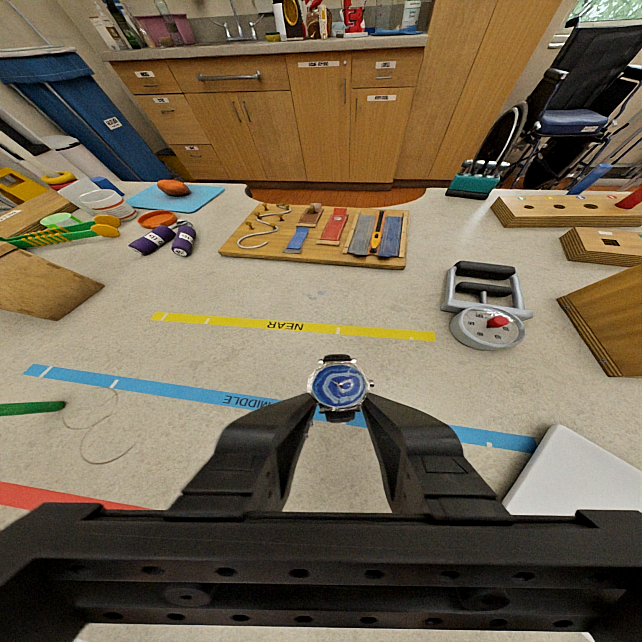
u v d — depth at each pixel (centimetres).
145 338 24.0
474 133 143.8
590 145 122.8
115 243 35.0
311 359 21.8
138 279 29.8
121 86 165.5
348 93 126.2
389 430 7.0
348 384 11.0
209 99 136.8
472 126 140.3
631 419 17.6
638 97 139.3
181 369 21.7
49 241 34.0
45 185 119.5
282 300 26.5
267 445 5.7
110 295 28.1
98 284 28.3
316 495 15.5
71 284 25.9
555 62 114.2
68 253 33.9
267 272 29.6
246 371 21.3
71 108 121.2
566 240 30.0
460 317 21.5
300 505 15.3
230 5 123.2
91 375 21.6
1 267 20.8
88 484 16.4
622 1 116.3
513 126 131.3
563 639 11.6
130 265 31.6
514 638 11.7
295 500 15.4
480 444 17.0
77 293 26.7
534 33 103.0
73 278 25.9
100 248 34.4
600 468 15.2
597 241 27.4
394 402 9.3
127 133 147.6
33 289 23.2
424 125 142.8
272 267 30.2
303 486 15.9
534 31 102.4
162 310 26.3
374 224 32.6
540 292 25.8
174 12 128.0
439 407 18.7
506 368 20.5
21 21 118.1
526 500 14.2
